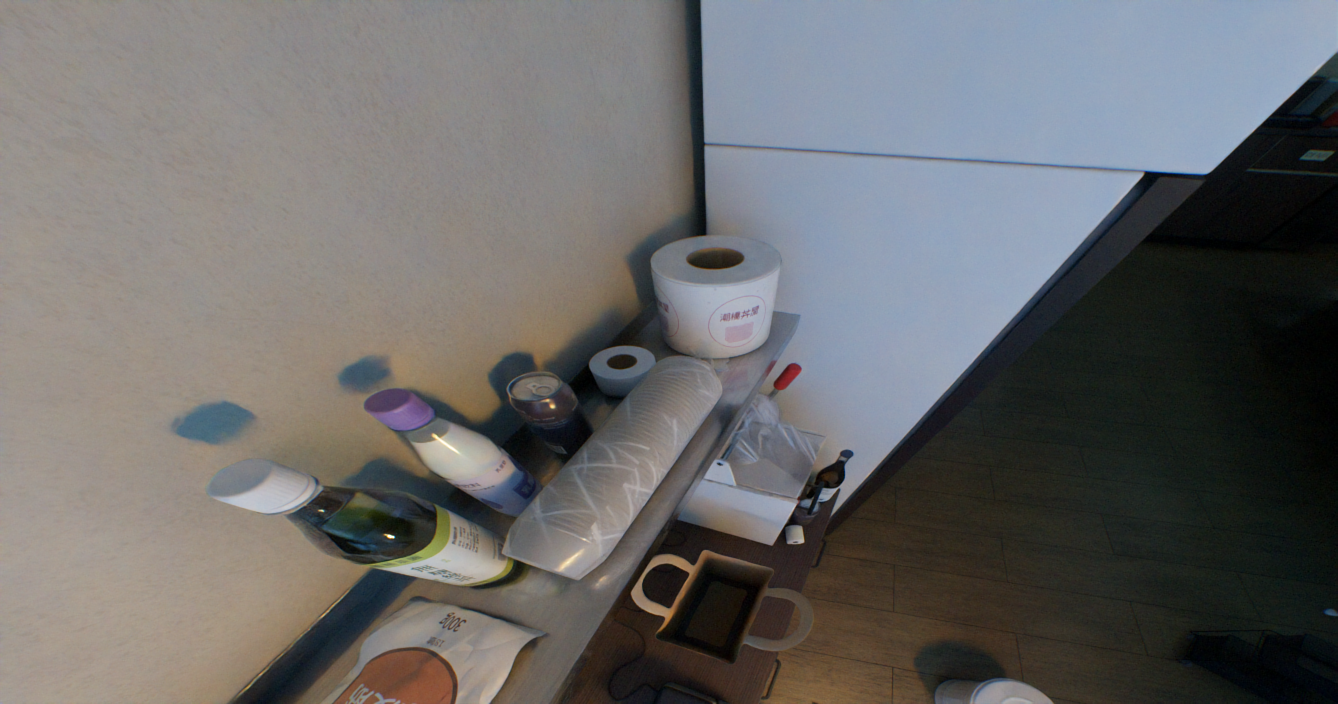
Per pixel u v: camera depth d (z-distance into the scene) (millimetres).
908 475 2197
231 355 222
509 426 447
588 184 401
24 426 174
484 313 356
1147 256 3496
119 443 200
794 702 1571
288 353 244
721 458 664
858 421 932
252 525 266
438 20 241
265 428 250
